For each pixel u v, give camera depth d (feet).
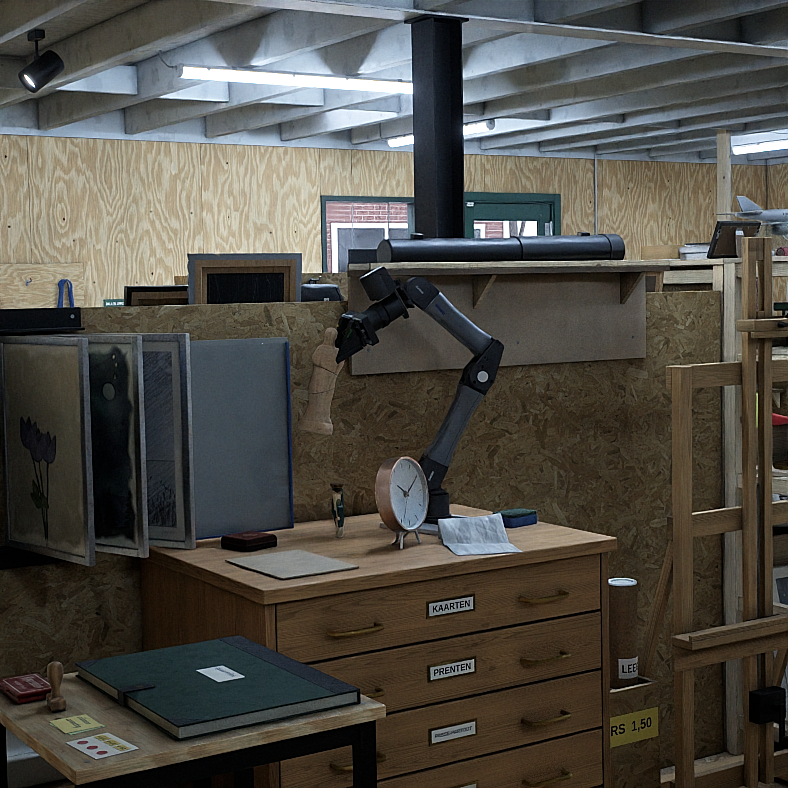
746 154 41.477
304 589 8.994
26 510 9.723
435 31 18.128
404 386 11.839
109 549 9.571
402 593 9.473
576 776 10.380
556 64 24.596
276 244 33.300
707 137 34.878
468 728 9.816
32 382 9.549
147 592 10.536
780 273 13.193
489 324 12.231
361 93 26.395
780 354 13.417
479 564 9.735
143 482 9.342
